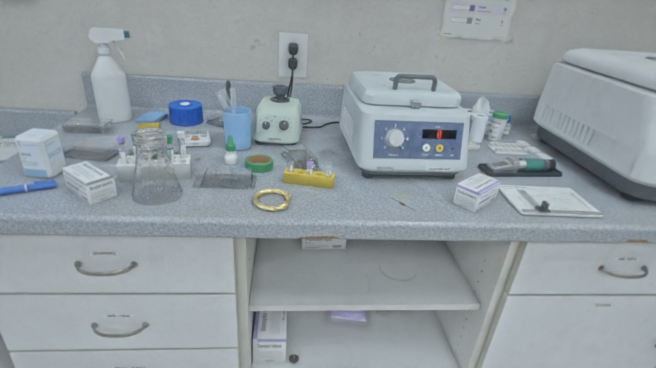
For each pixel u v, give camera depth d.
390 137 0.848
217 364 0.946
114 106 1.092
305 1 1.148
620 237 0.809
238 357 0.946
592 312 0.965
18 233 0.696
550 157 1.095
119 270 0.767
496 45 1.249
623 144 0.879
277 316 1.098
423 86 0.945
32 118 1.219
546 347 1.012
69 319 0.846
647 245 0.878
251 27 1.169
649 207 0.882
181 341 0.902
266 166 0.895
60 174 0.823
